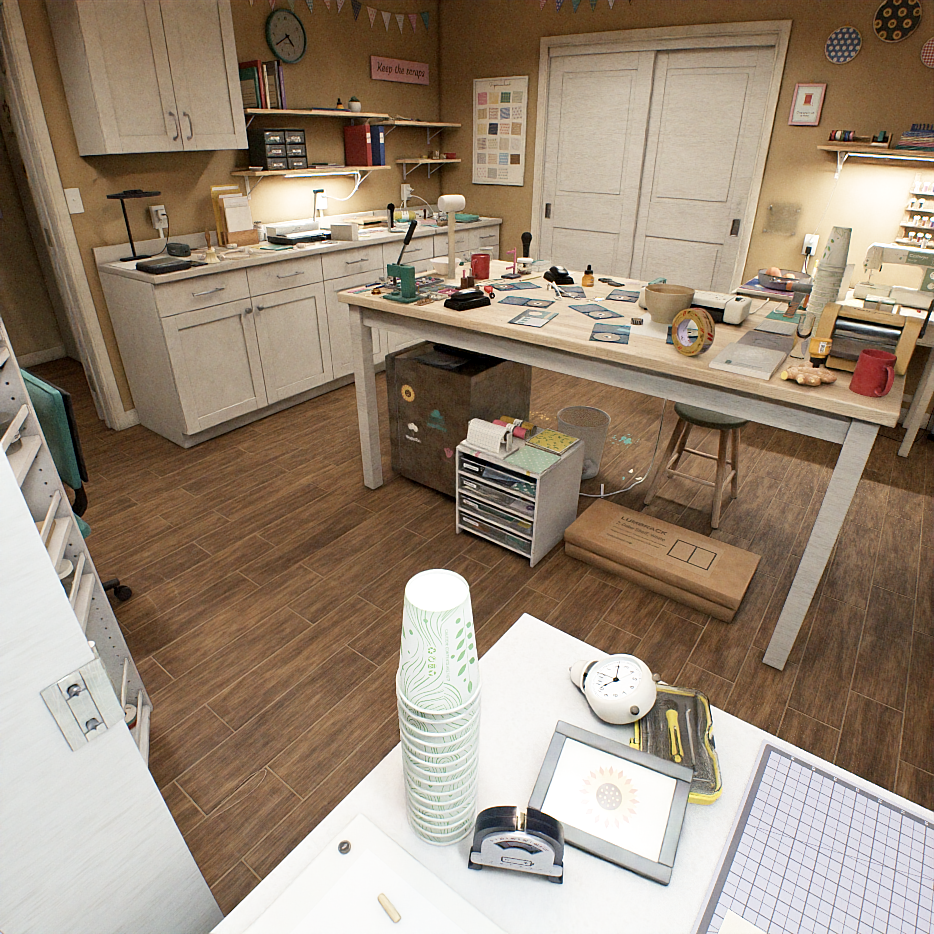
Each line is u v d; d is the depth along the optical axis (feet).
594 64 12.036
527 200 14.205
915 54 8.843
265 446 10.103
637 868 1.892
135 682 4.868
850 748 5.002
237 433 10.550
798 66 9.896
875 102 9.441
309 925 1.745
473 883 1.899
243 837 4.351
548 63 12.545
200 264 9.056
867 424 4.451
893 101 9.283
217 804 4.577
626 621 6.444
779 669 5.792
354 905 1.800
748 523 8.112
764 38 10.030
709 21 10.424
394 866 1.909
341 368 12.062
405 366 8.004
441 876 1.918
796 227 10.974
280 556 7.428
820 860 1.927
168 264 8.690
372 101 12.905
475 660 1.671
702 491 8.862
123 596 6.617
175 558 7.365
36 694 1.303
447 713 1.641
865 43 9.183
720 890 1.856
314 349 11.363
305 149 11.309
